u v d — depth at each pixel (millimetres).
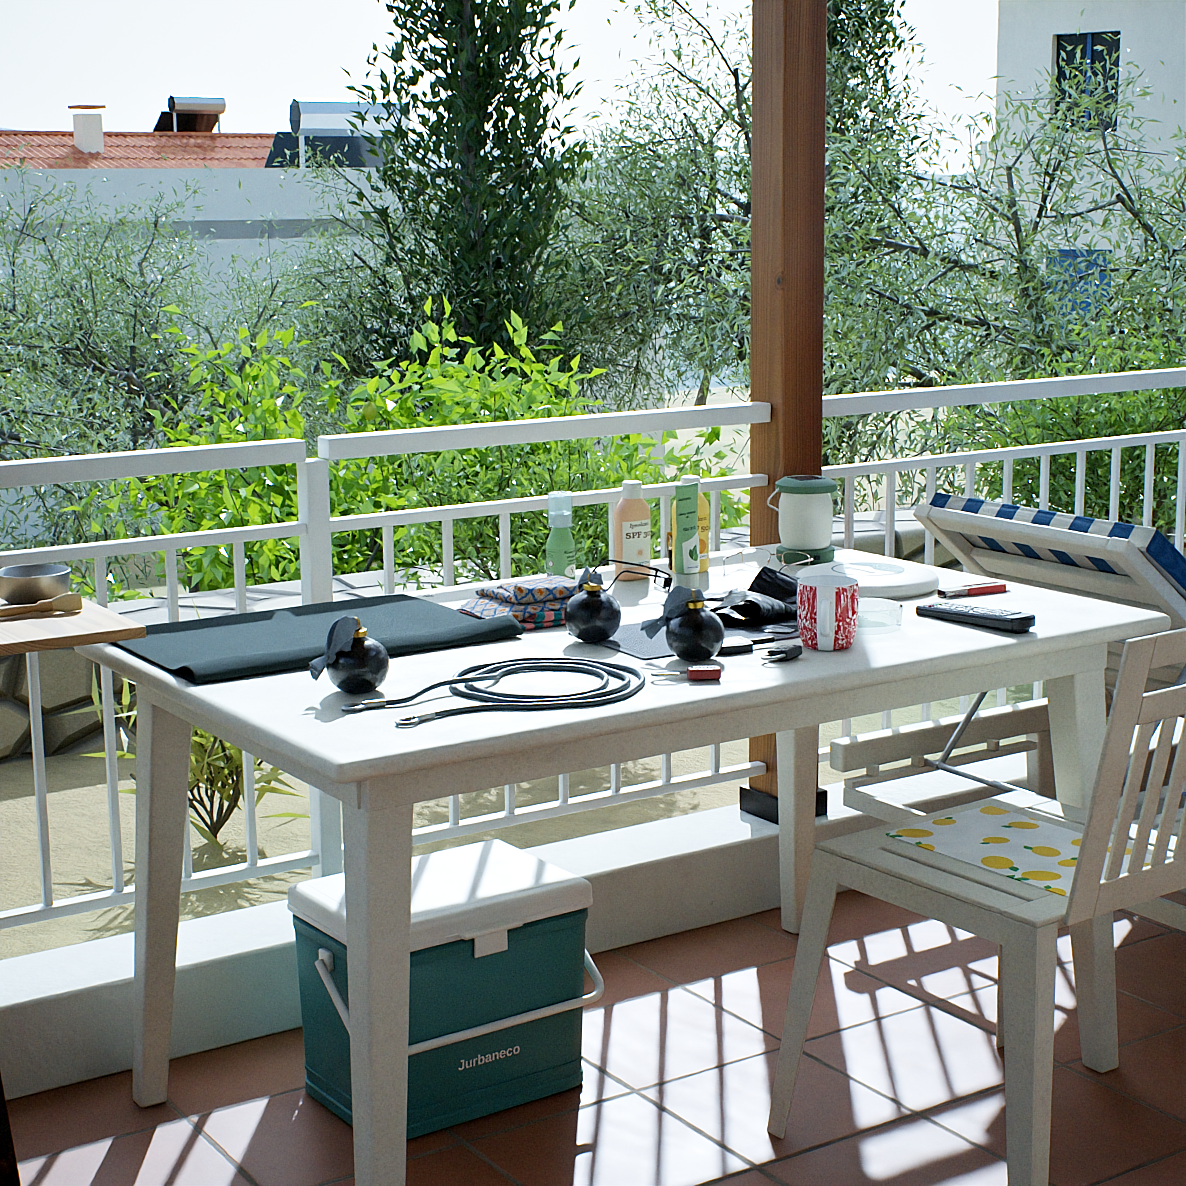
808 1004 2886
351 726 2424
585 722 2450
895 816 3730
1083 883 2555
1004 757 4356
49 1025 3104
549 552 3277
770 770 3922
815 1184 2802
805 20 3659
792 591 3063
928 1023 3341
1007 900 2627
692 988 3499
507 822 3614
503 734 2390
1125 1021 3341
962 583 3270
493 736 2382
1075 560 3649
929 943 3697
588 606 2824
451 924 2920
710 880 3781
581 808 3699
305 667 2732
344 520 3345
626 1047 3259
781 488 3437
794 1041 2911
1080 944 3121
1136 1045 3247
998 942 2598
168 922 3002
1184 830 2653
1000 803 3043
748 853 3821
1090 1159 2866
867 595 3140
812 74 3686
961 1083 3115
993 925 2605
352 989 2434
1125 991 3466
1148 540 3426
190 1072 3183
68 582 2793
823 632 2758
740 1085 3116
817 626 2784
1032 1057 2556
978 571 3905
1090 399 5781
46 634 2595
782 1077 2933
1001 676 2925
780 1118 2938
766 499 3836
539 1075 3063
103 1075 3167
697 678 2624
